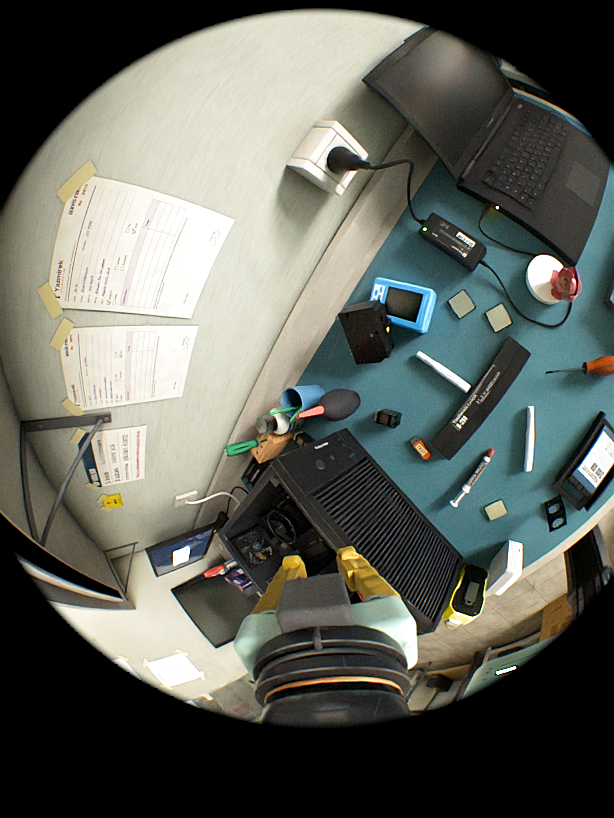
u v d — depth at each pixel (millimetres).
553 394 253
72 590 102
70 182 94
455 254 312
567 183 164
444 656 895
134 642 322
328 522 288
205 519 889
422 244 368
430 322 374
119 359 270
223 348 404
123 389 302
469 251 298
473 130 217
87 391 251
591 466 190
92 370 243
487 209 276
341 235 376
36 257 109
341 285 461
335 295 471
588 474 191
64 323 178
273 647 54
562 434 240
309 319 470
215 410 501
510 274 285
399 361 411
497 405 312
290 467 333
